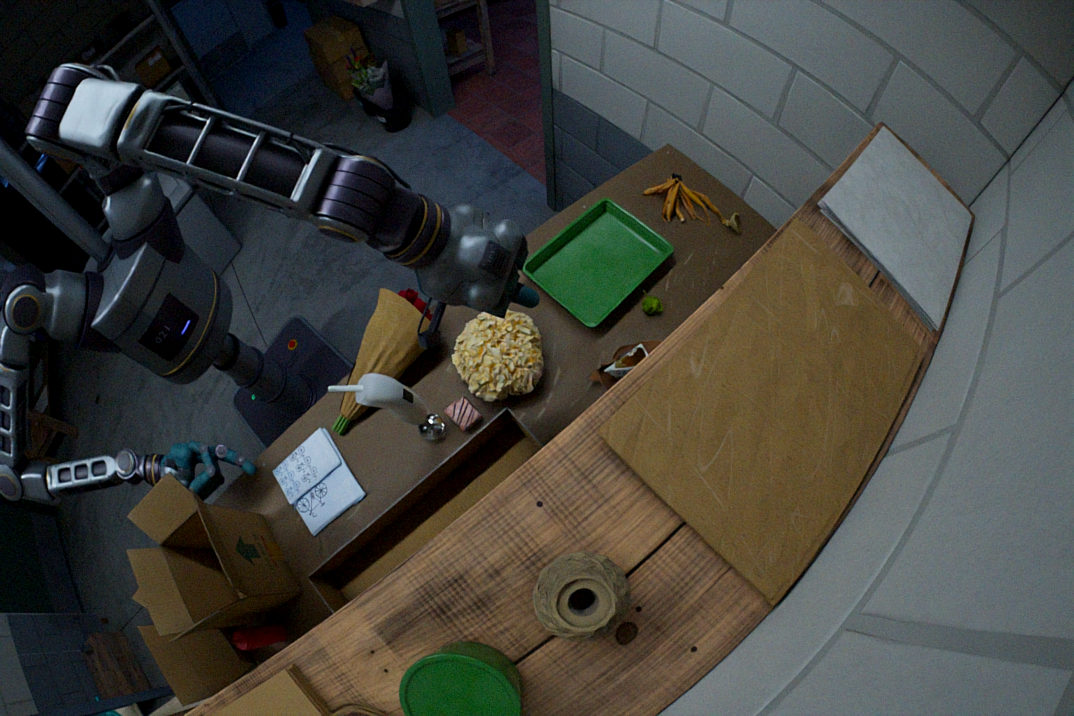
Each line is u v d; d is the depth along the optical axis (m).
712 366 0.400
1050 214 0.215
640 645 0.326
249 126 0.327
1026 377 0.181
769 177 1.067
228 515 0.772
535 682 0.317
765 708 0.204
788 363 0.398
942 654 0.111
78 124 0.209
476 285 0.533
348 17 2.402
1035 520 0.106
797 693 0.190
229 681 0.846
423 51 2.110
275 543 0.893
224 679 0.834
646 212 1.181
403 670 0.322
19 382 0.440
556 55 1.368
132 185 0.584
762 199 1.148
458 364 0.982
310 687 0.307
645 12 0.939
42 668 0.737
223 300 1.005
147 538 1.702
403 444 0.986
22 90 0.895
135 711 0.581
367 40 2.485
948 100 0.458
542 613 0.295
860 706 0.132
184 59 1.647
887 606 0.189
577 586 0.295
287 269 2.258
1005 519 0.133
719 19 0.790
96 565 1.593
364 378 0.710
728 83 0.938
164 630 0.527
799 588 0.322
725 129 1.073
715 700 0.260
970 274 0.409
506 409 0.901
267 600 0.739
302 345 1.770
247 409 1.677
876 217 0.460
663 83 1.120
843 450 0.366
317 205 0.396
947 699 0.085
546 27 1.264
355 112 2.737
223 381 2.035
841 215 0.458
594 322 1.022
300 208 0.380
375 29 2.254
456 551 0.363
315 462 0.961
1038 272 0.214
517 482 0.383
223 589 0.802
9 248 1.498
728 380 0.395
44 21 0.730
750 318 0.416
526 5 3.267
